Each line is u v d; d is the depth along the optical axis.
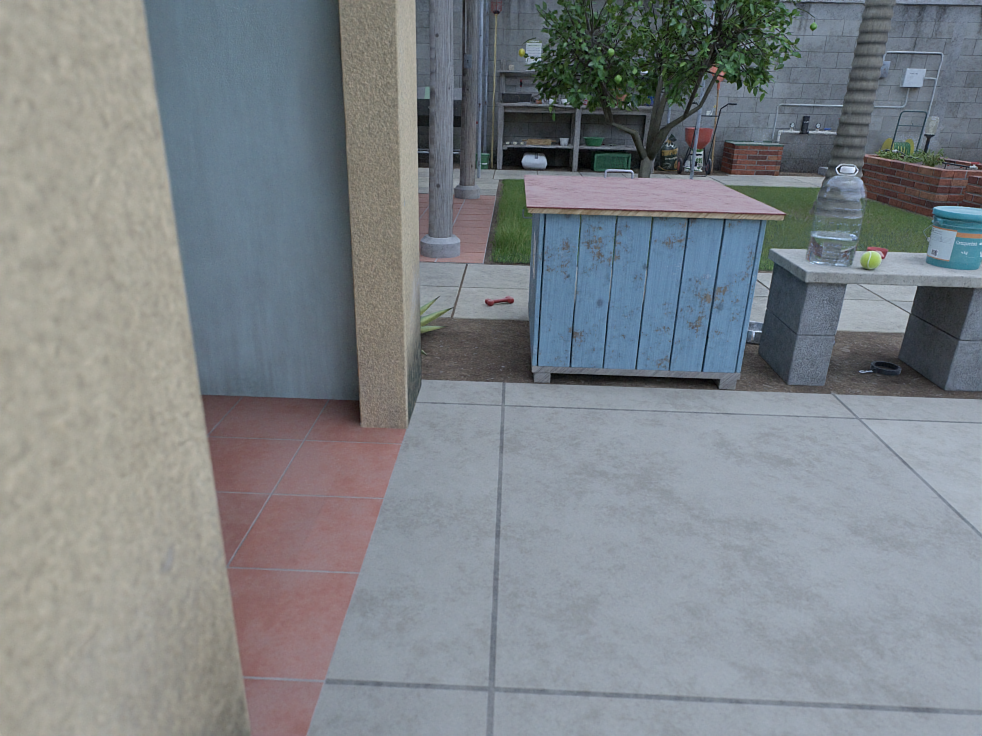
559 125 9.852
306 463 1.951
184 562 0.667
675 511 1.767
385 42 1.750
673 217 2.290
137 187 0.560
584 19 5.086
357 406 2.308
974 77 9.412
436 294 3.578
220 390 2.361
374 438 2.099
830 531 1.700
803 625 1.395
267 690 1.215
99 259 0.512
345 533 1.648
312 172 2.074
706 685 1.247
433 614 1.400
